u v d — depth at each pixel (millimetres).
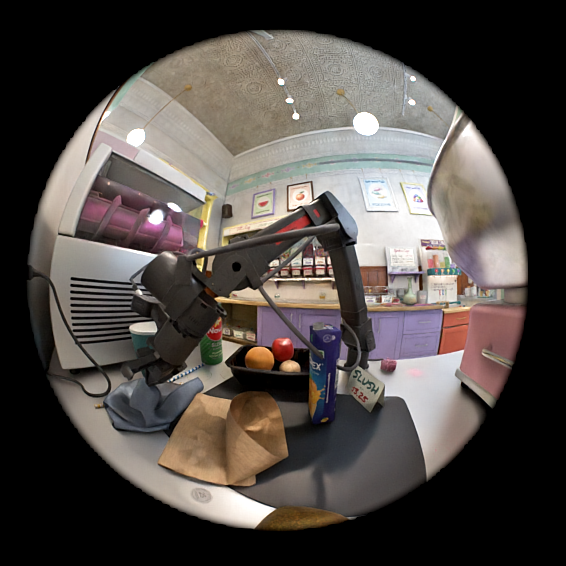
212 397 198
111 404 79
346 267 293
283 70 651
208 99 1027
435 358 252
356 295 295
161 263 143
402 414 126
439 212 157
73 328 99
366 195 1811
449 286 1101
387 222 1693
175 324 159
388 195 1671
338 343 170
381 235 1727
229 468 67
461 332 751
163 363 146
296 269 1684
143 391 133
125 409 94
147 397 126
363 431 122
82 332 120
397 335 1093
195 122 1407
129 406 107
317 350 169
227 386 256
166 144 1346
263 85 926
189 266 158
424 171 1366
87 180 94
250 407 193
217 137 1887
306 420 168
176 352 151
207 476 52
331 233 297
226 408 179
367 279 1759
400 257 1546
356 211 1879
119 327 214
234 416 152
